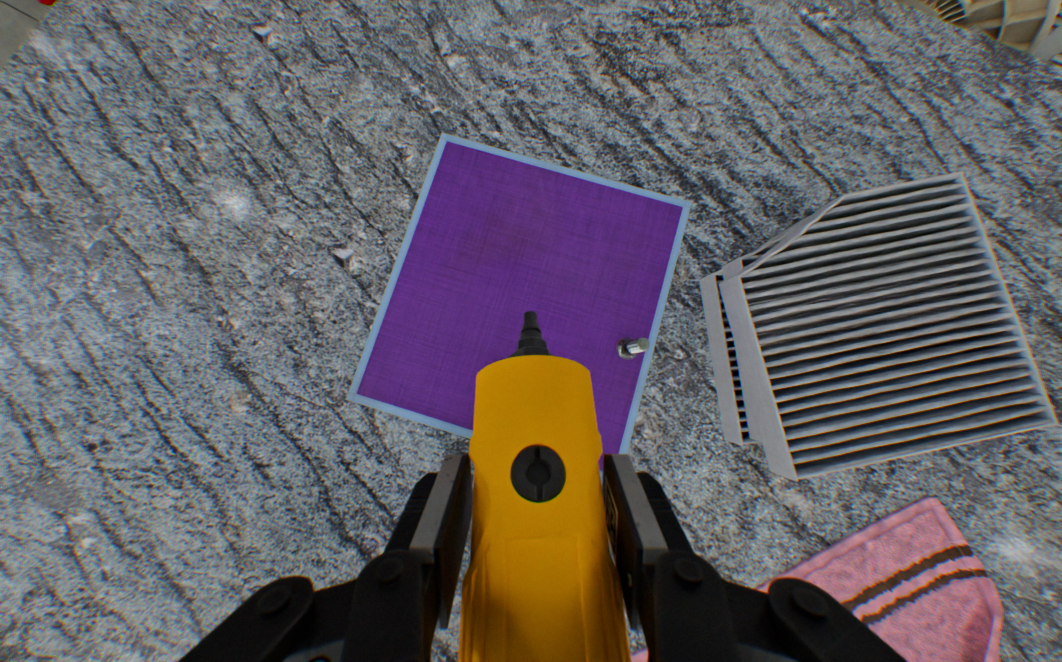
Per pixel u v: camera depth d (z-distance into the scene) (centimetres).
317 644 6.5
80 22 41.9
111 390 36.5
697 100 40.3
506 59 41.0
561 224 38.1
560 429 10.0
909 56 40.8
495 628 7.9
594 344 36.4
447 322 36.8
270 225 38.6
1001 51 40.9
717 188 38.9
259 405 36.2
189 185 39.3
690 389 36.2
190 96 40.6
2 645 33.5
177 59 41.2
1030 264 37.7
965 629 32.9
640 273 37.4
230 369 36.7
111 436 35.9
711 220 38.5
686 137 39.7
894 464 35.2
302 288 37.7
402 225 38.6
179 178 39.4
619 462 10.8
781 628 6.4
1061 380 36.1
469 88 40.6
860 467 35.2
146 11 42.1
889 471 35.1
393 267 37.6
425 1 42.0
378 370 36.2
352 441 35.7
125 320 37.4
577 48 41.2
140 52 41.4
